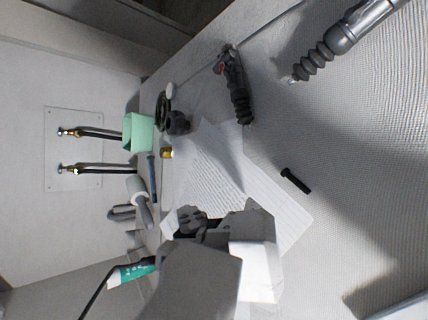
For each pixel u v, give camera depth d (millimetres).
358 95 125
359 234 124
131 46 725
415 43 103
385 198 113
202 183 288
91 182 720
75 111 669
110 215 714
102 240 768
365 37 122
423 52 101
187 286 57
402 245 107
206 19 1955
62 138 653
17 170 596
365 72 122
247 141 210
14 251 609
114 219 706
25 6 541
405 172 106
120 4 854
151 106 524
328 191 140
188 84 332
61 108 644
